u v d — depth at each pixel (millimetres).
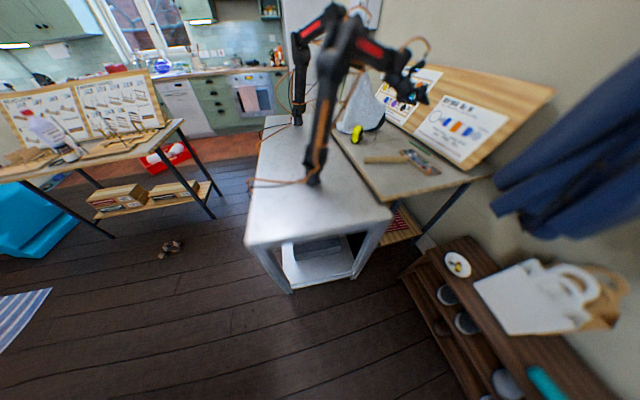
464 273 624
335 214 488
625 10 281
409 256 1113
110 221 1291
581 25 338
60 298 834
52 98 696
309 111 2543
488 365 542
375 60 425
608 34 305
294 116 946
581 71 361
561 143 350
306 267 916
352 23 307
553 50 401
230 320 837
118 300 866
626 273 339
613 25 296
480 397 580
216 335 786
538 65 443
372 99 728
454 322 651
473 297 572
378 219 475
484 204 696
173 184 1231
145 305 861
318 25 572
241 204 1461
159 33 1898
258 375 684
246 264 1064
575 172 330
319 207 508
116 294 888
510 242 617
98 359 663
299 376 687
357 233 1249
